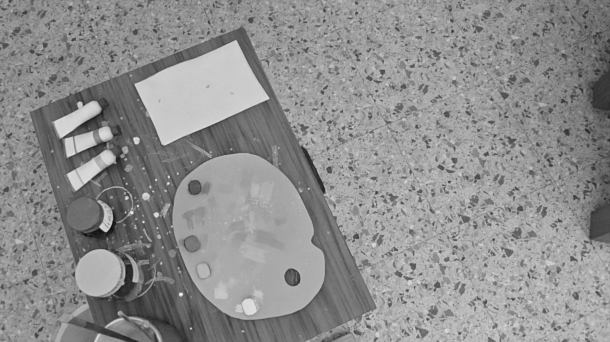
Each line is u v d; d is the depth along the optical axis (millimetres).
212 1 1951
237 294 842
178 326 834
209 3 1948
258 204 886
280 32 1905
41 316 1622
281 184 896
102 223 839
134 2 1957
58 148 930
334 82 1841
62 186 908
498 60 1853
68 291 1643
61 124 938
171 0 1956
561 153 1745
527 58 1853
